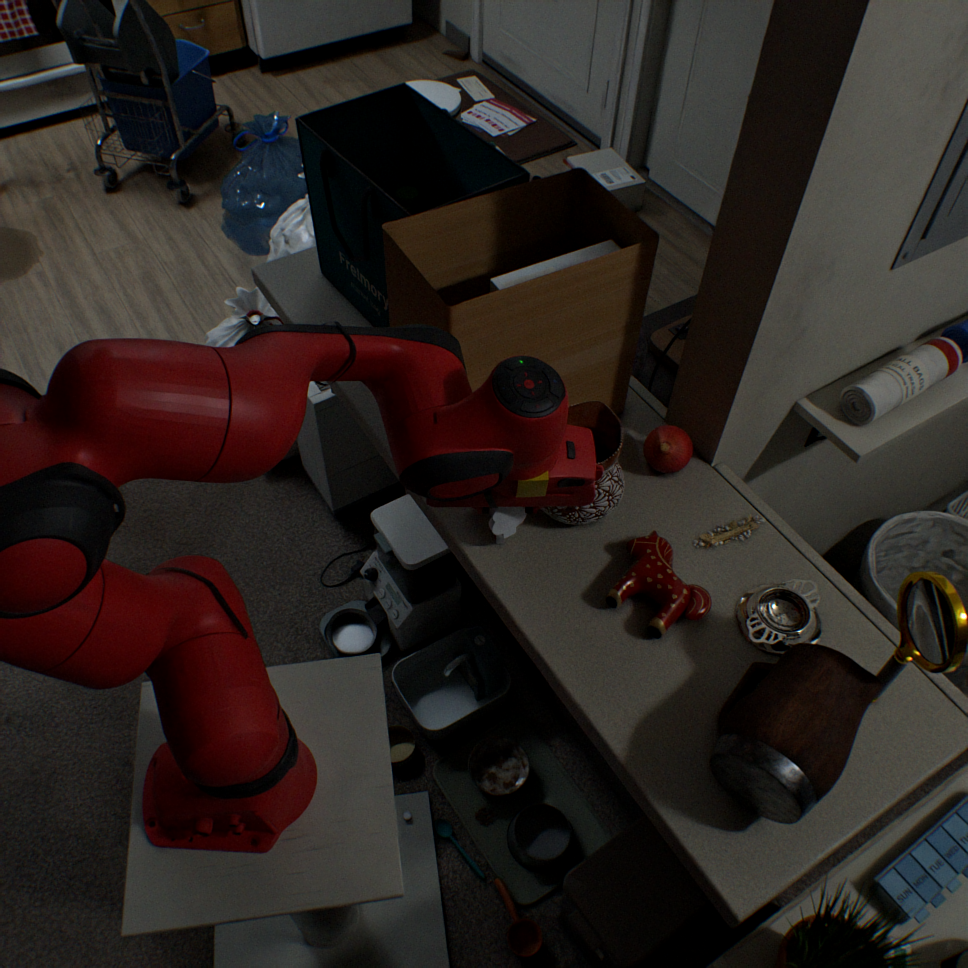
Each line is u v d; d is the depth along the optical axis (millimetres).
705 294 1173
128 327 2861
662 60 3180
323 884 1082
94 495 604
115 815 1871
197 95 3244
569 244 1332
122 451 626
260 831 1111
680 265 3127
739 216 1060
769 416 1314
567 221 1295
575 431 977
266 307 2320
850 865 1053
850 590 1185
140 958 1697
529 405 815
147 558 2291
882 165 1007
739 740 935
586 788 1932
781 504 1610
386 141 1487
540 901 1782
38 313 2898
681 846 971
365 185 1269
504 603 1162
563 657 1113
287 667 1269
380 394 882
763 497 1534
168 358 642
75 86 3589
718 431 1273
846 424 1298
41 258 3086
